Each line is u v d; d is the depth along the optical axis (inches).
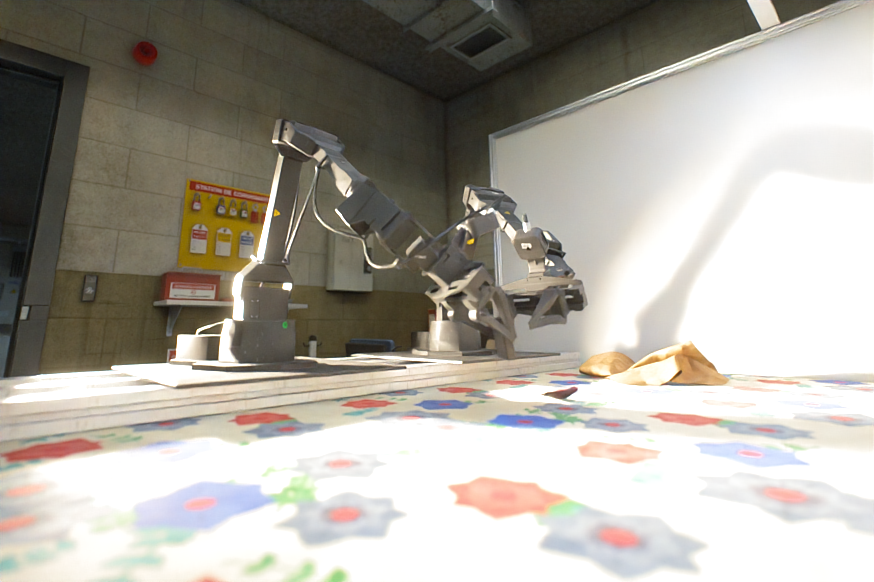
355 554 9.19
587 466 14.85
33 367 70.74
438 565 8.75
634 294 50.30
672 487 12.88
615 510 11.30
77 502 12.01
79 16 83.38
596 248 54.26
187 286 84.57
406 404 26.87
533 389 32.93
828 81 40.80
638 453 16.32
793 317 40.17
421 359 39.02
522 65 132.58
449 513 11.18
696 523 10.54
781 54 43.67
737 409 24.71
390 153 132.65
